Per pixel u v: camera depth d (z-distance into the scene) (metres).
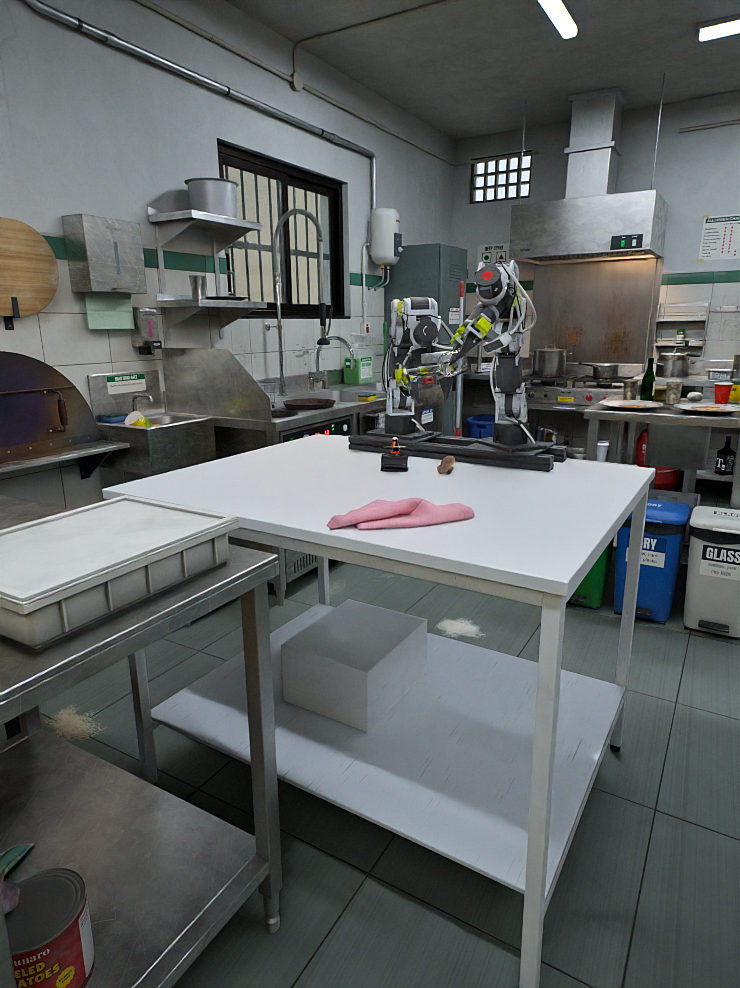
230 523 1.114
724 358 4.728
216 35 3.032
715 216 4.566
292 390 3.826
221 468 1.772
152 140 2.792
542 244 4.529
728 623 2.592
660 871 1.526
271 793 1.286
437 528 1.244
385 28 3.337
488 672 1.948
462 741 1.631
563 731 1.670
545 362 4.906
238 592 1.092
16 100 2.289
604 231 4.310
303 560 3.038
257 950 1.342
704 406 2.900
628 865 1.540
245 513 1.352
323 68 3.748
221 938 1.369
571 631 2.678
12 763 1.615
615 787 1.791
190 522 1.115
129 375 2.807
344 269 4.259
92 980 1.089
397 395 1.927
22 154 2.327
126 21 2.623
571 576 1.006
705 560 2.570
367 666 1.647
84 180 2.542
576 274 5.107
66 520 1.133
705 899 1.455
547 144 5.012
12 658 0.824
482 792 1.457
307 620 2.294
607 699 1.809
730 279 4.600
